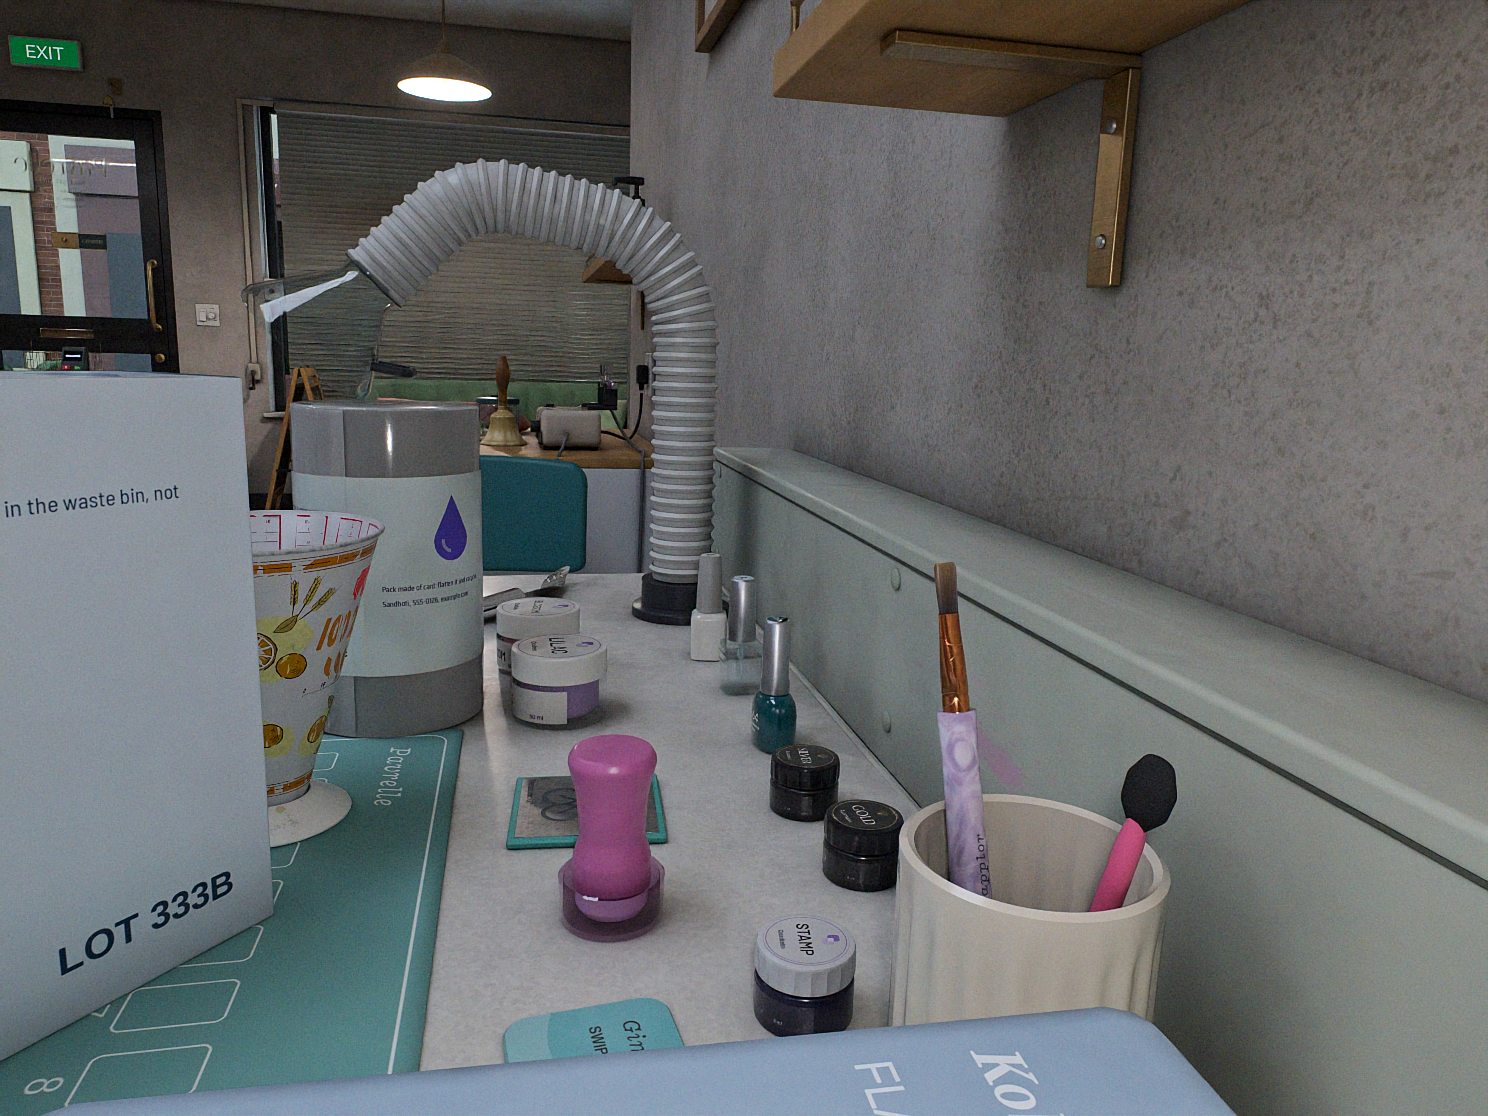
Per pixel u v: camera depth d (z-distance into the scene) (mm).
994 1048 166
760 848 448
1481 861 204
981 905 245
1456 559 297
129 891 329
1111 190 454
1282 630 355
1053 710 367
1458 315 296
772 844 452
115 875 324
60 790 306
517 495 1529
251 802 366
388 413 526
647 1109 150
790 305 1007
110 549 311
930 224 668
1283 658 321
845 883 415
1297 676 302
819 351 913
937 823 297
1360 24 329
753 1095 153
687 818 475
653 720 600
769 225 1085
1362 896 233
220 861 358
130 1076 296
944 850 300
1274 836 260
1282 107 362
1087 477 488
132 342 5498
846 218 836
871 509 611
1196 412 410
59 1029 314
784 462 866
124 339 5488
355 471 528
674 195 1715
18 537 288
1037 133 531
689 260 778
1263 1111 265
